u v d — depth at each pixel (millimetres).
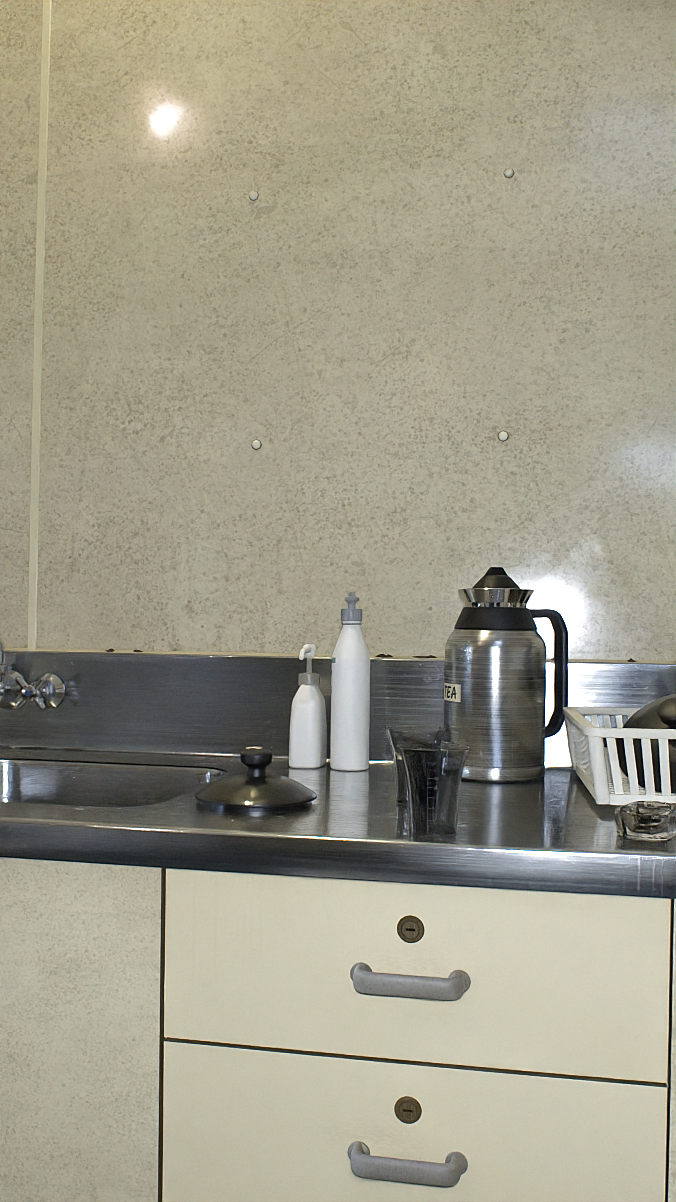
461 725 1412
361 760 1489
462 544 1578
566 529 1549
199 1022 1047
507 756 1389
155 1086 1054
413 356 1598
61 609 1702
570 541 1548
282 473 1634
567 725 1457
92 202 1704
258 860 1017
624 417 1535
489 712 1392
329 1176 1018
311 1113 1023
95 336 1699
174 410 1671
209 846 1027
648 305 1531
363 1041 1014
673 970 960
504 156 1576
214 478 1656
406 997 978
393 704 1583
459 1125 995
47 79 1721
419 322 1597
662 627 1520
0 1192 1086
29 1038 1082
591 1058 972
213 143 1666
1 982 1089
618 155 1543
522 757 1395
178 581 1664
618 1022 968
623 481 1534
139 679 1662
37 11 1731
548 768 1533
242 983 1039
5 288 1732
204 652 1652
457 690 1419
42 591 1709
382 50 1615
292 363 1634
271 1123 1031
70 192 1712
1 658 1661
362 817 1138
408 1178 973
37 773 1560
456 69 1592
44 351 1716
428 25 1602
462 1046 996
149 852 1039
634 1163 963
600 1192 968
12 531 1722
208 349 1661
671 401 1523
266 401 1642
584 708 1459
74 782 1547
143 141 1689
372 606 1603
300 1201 1023
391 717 1583
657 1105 960
